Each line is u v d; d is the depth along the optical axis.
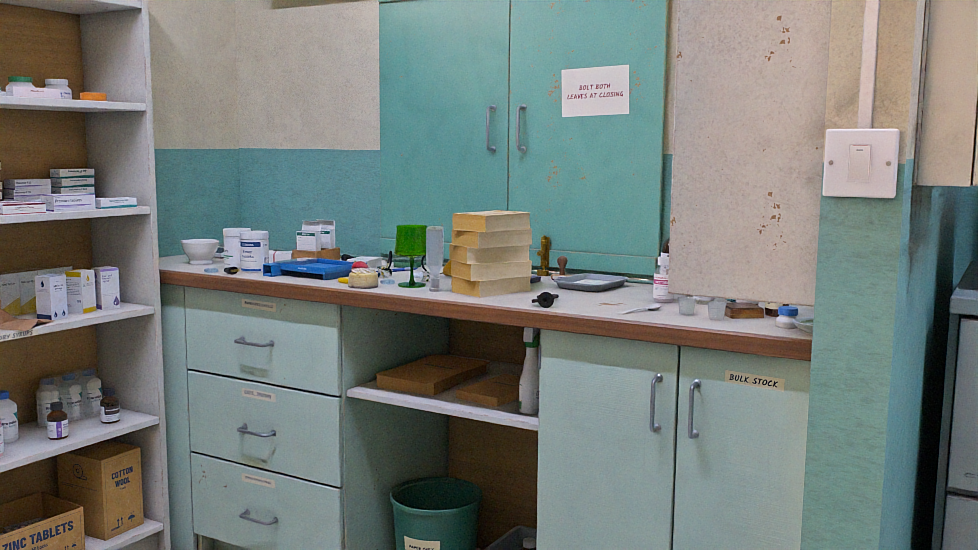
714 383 1.909
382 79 2.875
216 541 2.854
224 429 2.678
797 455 1.839
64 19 2.642
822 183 1.213
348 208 3.049
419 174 2.845
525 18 2.600
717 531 1.943
